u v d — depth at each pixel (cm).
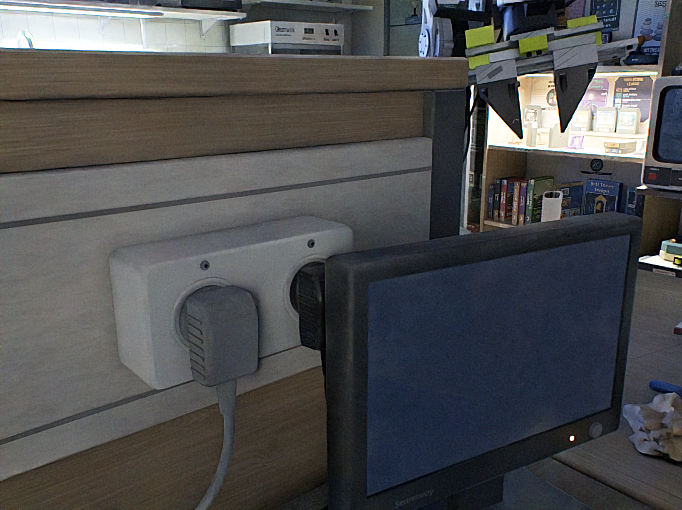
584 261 41.4
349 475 35.6
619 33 255.0
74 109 34.2
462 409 39.0
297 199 43.2
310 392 49.2
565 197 269.1
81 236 34.6
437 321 36.3
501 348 39.4
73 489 38.5
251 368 34.9
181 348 35.0
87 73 33.1
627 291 43.9
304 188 43.4
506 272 38.1
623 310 44.3
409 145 48.9
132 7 267.9
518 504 44.8
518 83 71.6
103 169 34.7
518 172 295.3
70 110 34.1
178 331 34.7
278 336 39.1
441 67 49.4
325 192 44.6
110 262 35.7
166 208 37.3
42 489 37.3
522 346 40.3
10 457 34.6
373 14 360.1
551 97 281.8
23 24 267.5
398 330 35.1
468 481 40.4
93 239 35.0
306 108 43.6
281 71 40.4
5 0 239.0
